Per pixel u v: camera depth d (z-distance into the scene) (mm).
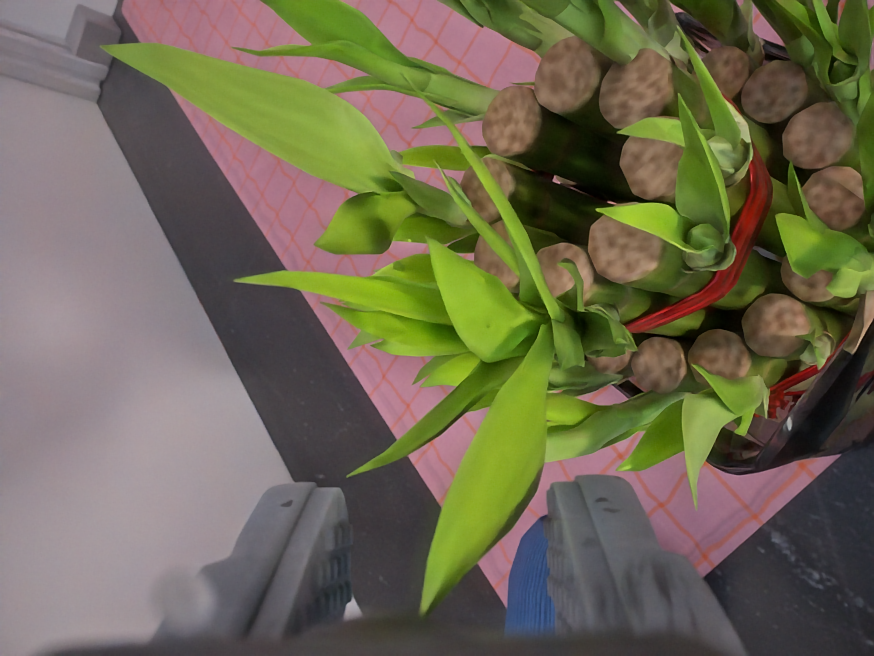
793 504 276
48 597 342
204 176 601
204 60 119
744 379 171
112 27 726
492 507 87
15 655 315
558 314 117
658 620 65
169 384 498
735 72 180
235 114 122
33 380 437
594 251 143
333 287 98
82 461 411
